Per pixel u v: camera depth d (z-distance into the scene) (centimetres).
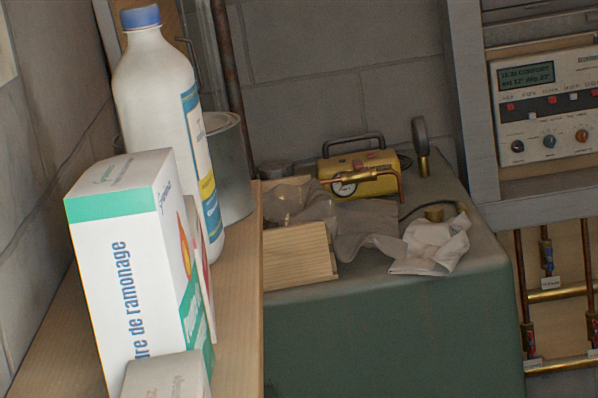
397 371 182.8
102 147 137.7
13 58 100.2
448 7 231.4
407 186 224.2
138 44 96.6
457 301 179.6
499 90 247.2
